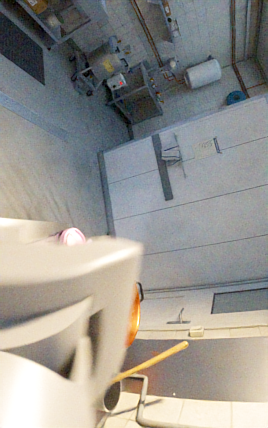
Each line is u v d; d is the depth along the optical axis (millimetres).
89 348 95
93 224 2587
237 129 2324
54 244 95
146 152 2795
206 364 817
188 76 3794
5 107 1728
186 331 1199
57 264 73
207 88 4105
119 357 116
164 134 2712
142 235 2686
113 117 4128
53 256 80
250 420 486
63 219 2110
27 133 1914
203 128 2499
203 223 2381
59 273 66
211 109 4028
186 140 2576
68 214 2200
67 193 2266
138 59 3598
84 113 3048
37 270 65
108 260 87
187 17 2883
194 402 612
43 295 62
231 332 1062
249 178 2218
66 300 68
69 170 2395
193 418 544
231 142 2340
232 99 3690
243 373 699
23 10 2204
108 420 591
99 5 2054
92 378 90
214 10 2789
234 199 2264
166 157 2572
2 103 1704
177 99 4366
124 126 4628
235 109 2354
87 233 2428
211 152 2426
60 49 2821
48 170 2072
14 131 1774
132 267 108
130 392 722
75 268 72
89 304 78
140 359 963
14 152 1729
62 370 61
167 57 3628
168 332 1234
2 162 1598
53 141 2245
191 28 3079
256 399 555
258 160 2195
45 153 2086
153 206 2667
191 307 1635
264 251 2075
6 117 1720
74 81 2950
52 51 2615
